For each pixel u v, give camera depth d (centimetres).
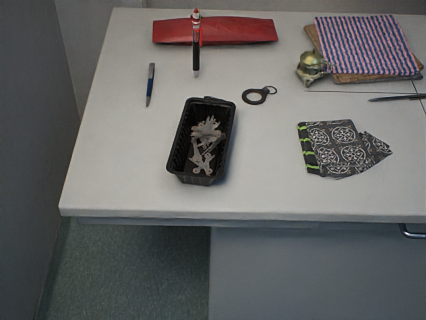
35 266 150.5
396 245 115.5
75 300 165.8
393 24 128.5
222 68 119.9
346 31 127.6
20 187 137.0
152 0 162.8
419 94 113.8
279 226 97.5
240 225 97.3
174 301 166.4
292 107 110.8
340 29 128.2
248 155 100.5
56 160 169.0
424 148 103.0
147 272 173.5
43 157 155.6
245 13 137.0
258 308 136.5
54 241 168.2
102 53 122.9
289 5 163.7
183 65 120.3
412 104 112.4
